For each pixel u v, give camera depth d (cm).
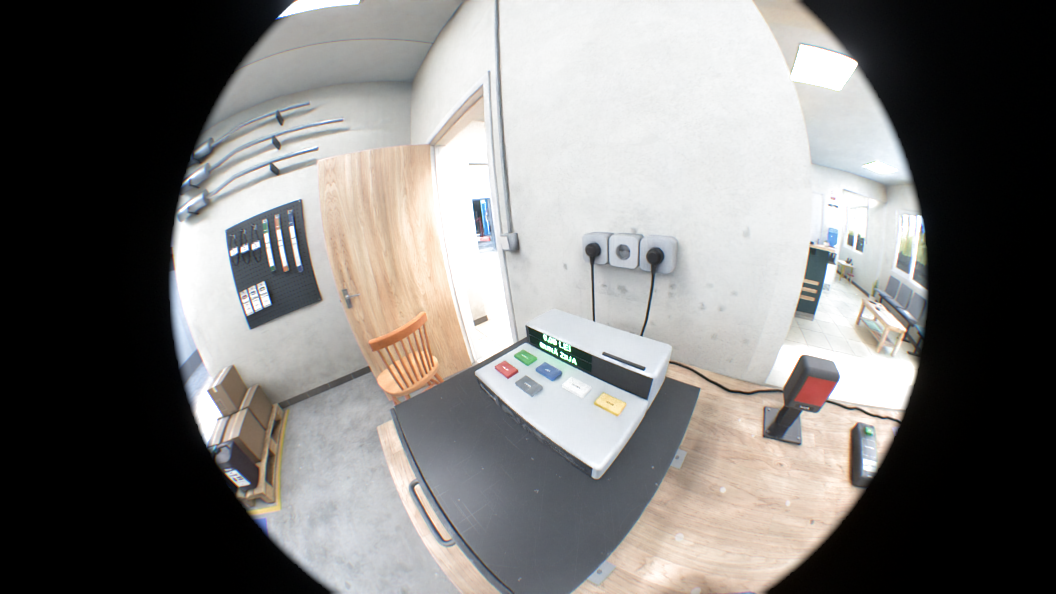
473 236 253.2
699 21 16.7
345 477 63.0
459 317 184.4
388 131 149.6
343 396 135.2
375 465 81.9
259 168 55.1
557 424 24.3
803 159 18.0
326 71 59.6
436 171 143.6
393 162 116.9
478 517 14.5
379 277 129.0
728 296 39.5
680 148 37.4
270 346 87.5
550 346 38.6
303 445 66.7
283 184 83.5
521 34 49.3
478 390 36.3
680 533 13.1
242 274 59.9
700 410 34.9
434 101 112.8
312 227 118.7
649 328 57.4
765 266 31.5
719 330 42.6
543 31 43.8
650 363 27.4
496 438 26.3
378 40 63.6
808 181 18.9
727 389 36.9
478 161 235.1
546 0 35.1
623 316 62.8
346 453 81.3
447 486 18.0
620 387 29.4
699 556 7.9
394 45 79.1
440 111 108.9
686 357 50.7
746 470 18.0
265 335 83.6
